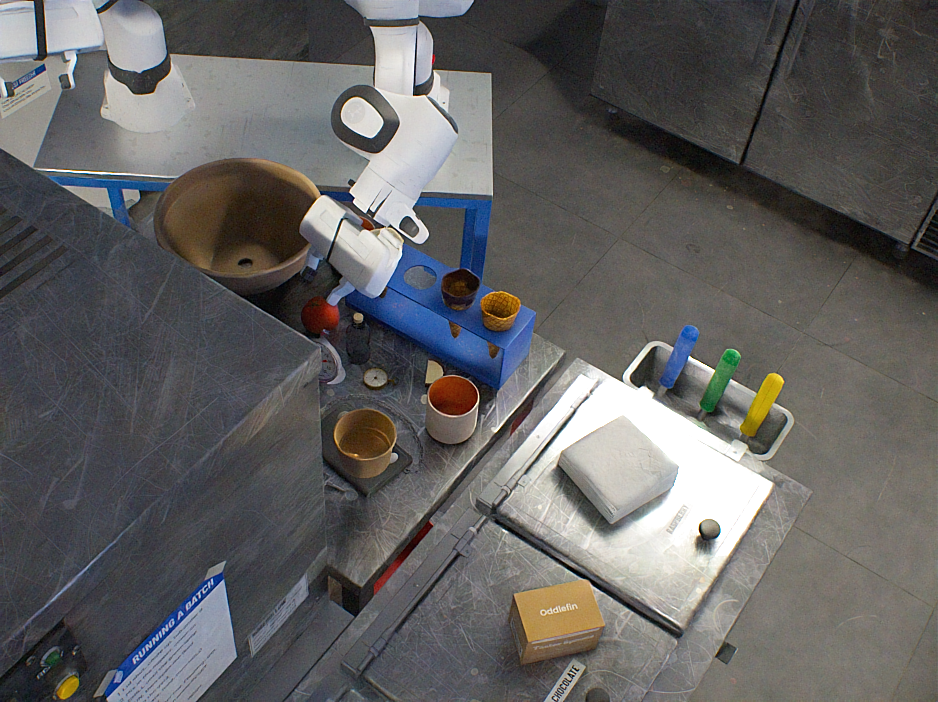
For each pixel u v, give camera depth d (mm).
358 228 1617
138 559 1026
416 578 1548
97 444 1030
